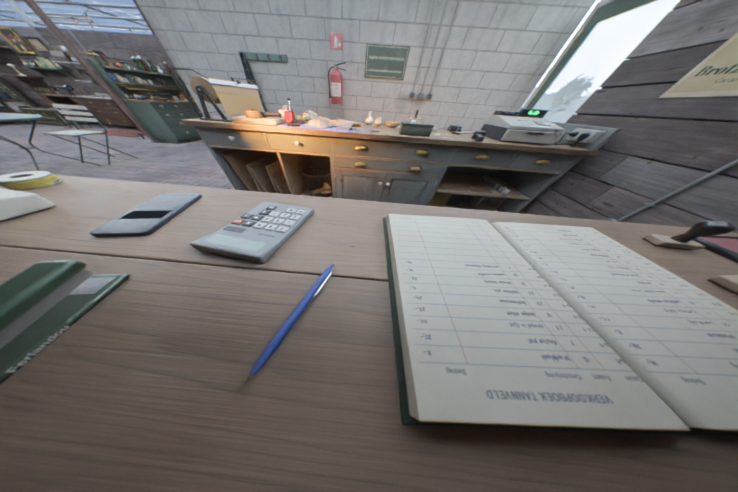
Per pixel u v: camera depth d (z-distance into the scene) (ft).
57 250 0.729
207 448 0.344
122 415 0.372
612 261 0.812
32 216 0.891
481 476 0.336
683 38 2.881
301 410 0.393
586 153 3.560
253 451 0.344
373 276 0.710
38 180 1.103
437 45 6.560
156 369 0.436
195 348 0.476
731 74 2.422
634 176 3.185
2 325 0.405
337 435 0.367
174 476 0.317
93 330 0.497
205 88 3.436
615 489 0.333
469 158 3.957
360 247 0.847
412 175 4.435
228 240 0.761
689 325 0.573
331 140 3.874
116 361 0.444
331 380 0.439
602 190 3.601
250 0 6.062
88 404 0.382
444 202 5.565
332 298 0.620
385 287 0.670
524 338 0.497
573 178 4.156
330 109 8.551
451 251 0.782
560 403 0.389
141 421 0.367
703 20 2.719
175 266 0.692
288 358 0.470
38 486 0.302
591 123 3.965
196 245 0.721
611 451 0.371
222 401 0.398
